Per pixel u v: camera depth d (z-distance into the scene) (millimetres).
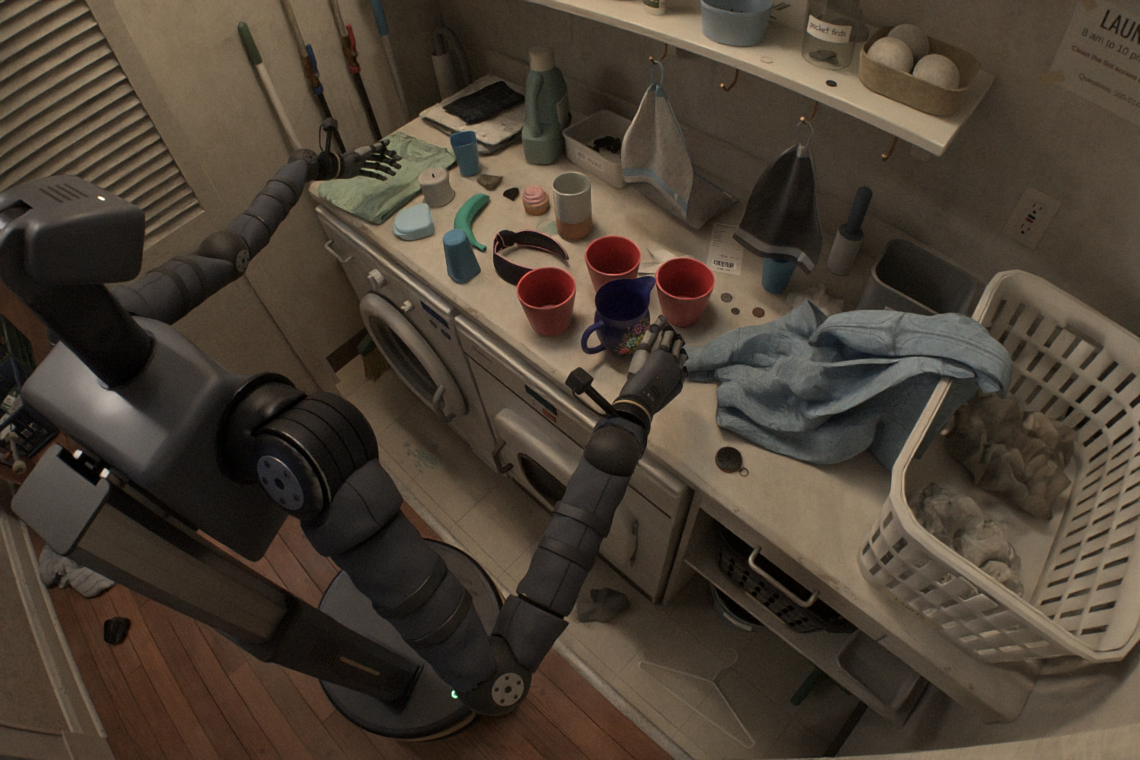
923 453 918
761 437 972
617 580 1752
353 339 2265
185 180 1266
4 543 1796
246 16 1316
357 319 2231
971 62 745
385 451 2071
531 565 714
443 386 1587
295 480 530
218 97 1387
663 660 1603
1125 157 708
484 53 1737
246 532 625
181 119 1303
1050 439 865
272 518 668
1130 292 819
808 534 888
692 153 1404
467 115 1526
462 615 615
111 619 1747
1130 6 579
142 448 501
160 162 1200
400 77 1603
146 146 1152
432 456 2045
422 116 1665
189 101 1333
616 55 1384
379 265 1429
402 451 2066
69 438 2218
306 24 1449
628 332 1031
